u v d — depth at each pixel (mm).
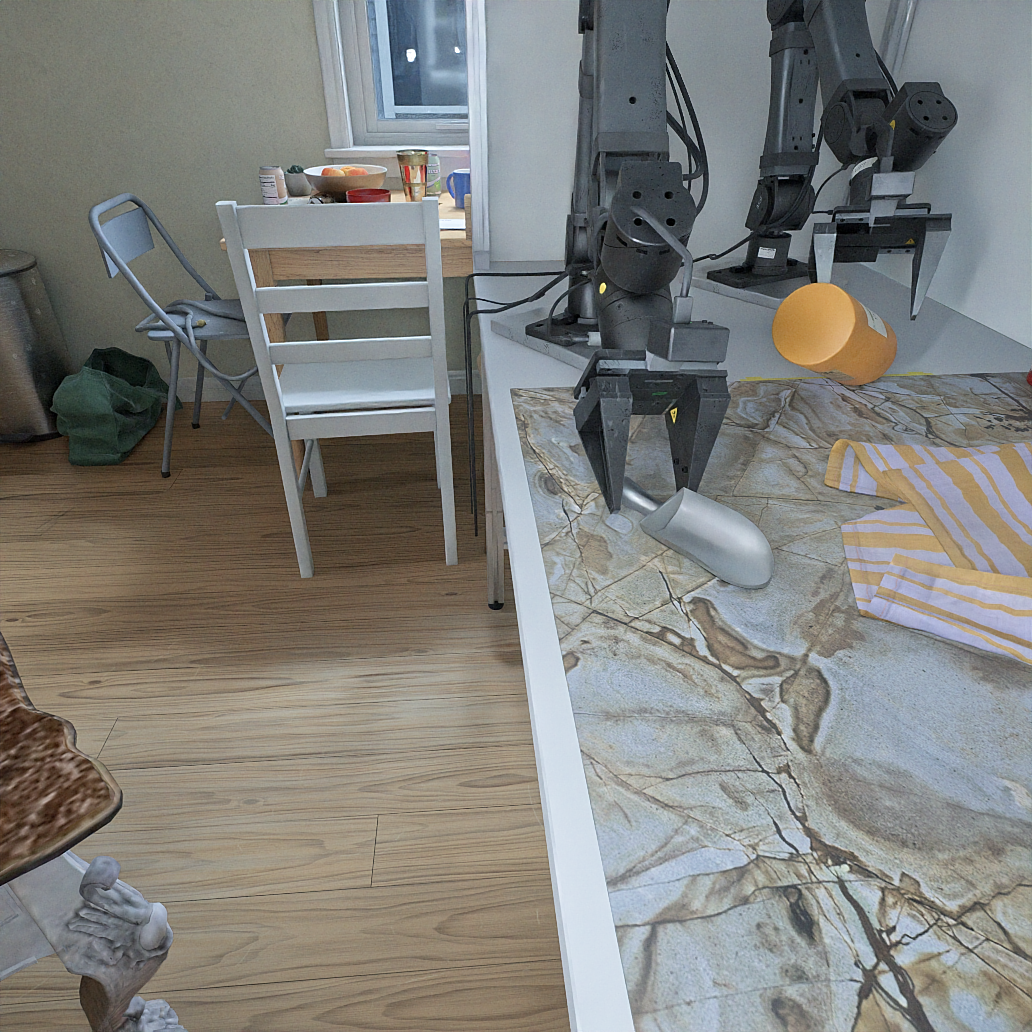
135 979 770
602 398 511
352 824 1224
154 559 1863
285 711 1434
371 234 1350
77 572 1815
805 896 315
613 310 557
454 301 2586
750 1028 272
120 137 2221
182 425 2534
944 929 303
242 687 1488
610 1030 274
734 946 297
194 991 1005
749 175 1252
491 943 1061
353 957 1044
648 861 329
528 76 1139
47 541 1930
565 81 1147
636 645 449
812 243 830
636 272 513
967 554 517
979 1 978
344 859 1171
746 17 1121
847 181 1272
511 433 707
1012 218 938
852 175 866
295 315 2570
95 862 700
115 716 1421
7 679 764
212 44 2108
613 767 372
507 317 966
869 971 289
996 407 756
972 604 476
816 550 536
